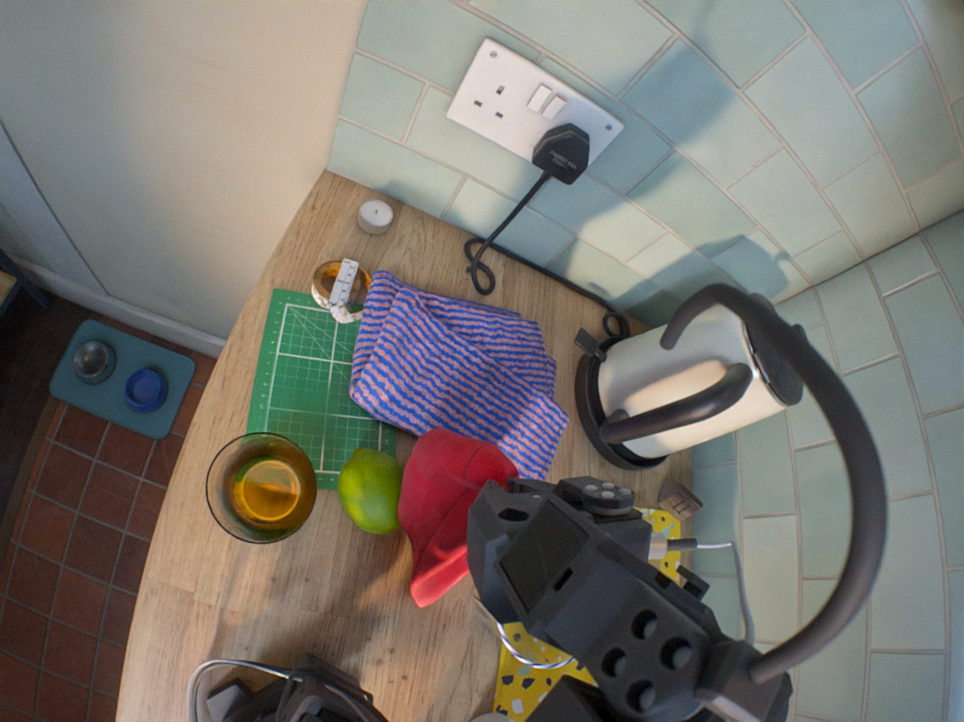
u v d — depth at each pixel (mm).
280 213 487
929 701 151
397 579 298
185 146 382
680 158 322
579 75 274
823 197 307
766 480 407
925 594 200
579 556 84
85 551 695
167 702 179
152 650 190
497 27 248
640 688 56
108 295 807
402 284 382
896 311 307
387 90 309
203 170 419
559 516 102
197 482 252
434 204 434
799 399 301
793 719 250
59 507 692
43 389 753
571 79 278
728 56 225
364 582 285
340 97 325
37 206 480
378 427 335
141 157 396
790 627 306
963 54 132
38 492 670
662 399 366
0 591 518
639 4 211
